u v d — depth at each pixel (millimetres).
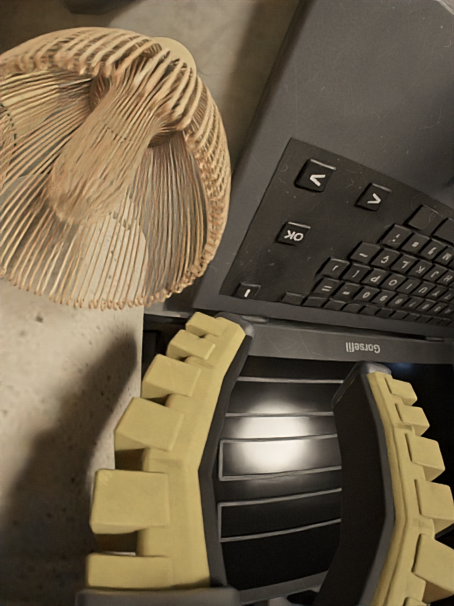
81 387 92
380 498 51
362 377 84
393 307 237
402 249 176
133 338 134
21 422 71
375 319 252
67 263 110
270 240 169
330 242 172
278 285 203
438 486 51
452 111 102
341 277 197
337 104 105
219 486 181
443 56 82
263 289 206
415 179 135
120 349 118
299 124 113
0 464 61
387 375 85
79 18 81
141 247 168
